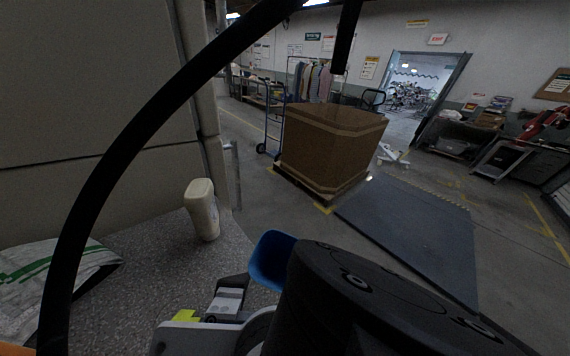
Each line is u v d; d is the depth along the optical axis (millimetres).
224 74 402
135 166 337
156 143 344
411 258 1366
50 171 262
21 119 223
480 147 3780
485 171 3100
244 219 1520
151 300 260
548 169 2944
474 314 1095
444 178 2927
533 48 2972
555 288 1369
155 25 265
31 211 268
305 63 3766
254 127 3845
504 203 2468
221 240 364
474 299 1156
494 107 3498
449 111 3721
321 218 1669
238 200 658
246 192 1846
